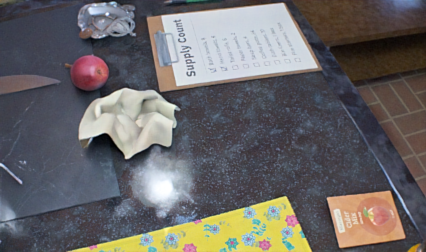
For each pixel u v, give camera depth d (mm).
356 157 710
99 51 857
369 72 1961
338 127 749
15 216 619
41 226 614
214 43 872
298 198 659
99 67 743
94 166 682
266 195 661
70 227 616
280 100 785
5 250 585
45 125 731
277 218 636
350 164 700
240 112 764
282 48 869
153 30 896
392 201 651
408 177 686
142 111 744
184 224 626
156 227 622
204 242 609
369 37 1714
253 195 661
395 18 1782
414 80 2178
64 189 653
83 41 873
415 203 654
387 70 1977
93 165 683
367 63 2001
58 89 786
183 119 751
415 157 1860
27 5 962
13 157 686
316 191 667
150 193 658
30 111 750
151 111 747
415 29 1760
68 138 715
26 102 764
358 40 1709
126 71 822
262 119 755
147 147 694
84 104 763
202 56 846
